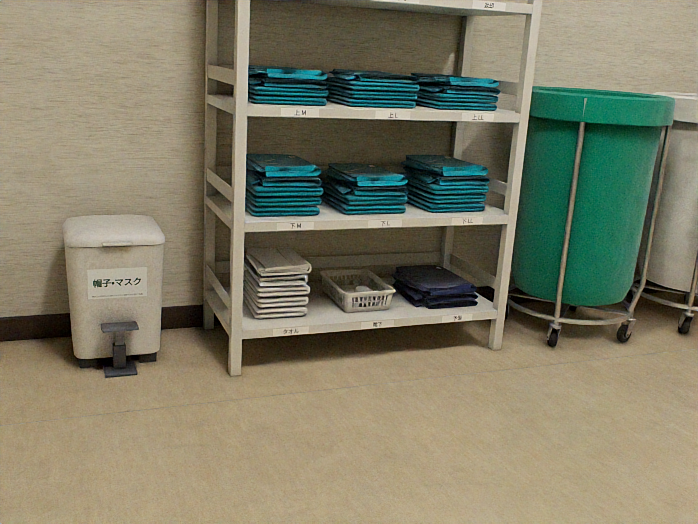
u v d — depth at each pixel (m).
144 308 2.267
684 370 2.522
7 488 1.657
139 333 2.284
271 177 2.229
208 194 2.499
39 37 2.236
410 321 2.447
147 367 2.299
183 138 2.460
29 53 2.238
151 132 2.420
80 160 2.367
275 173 2.220
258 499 1.673
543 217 2.581
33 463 1.758
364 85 2.243
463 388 2.287
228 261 2.612
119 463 1.780
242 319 2.337
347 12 2.541
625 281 2.628
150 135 2.421
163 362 2.341
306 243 2.710
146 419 1.990
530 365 2.487
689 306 2.817
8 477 1.698
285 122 2.566
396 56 2.643
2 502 1.608
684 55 3.077
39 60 2.252
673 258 2.834
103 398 2.089
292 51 2.511
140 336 2.288
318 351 2.496
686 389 2.375
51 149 2.329
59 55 2.267
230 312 2.235
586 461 1.914
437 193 2.420
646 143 2.479
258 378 2.271
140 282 2.238
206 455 1.836
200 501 1.653
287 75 2.157
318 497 1.694
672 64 3.068
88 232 2.163
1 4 2.179
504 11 2.275
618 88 3.006
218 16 2.399
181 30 2.371
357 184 2.326
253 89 2.194
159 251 2.237
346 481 1.763
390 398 2.193
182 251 2.558
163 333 2.568
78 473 1.730
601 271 2.564
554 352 2.609
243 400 2.127
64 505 1.611
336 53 2.565
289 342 2.556
